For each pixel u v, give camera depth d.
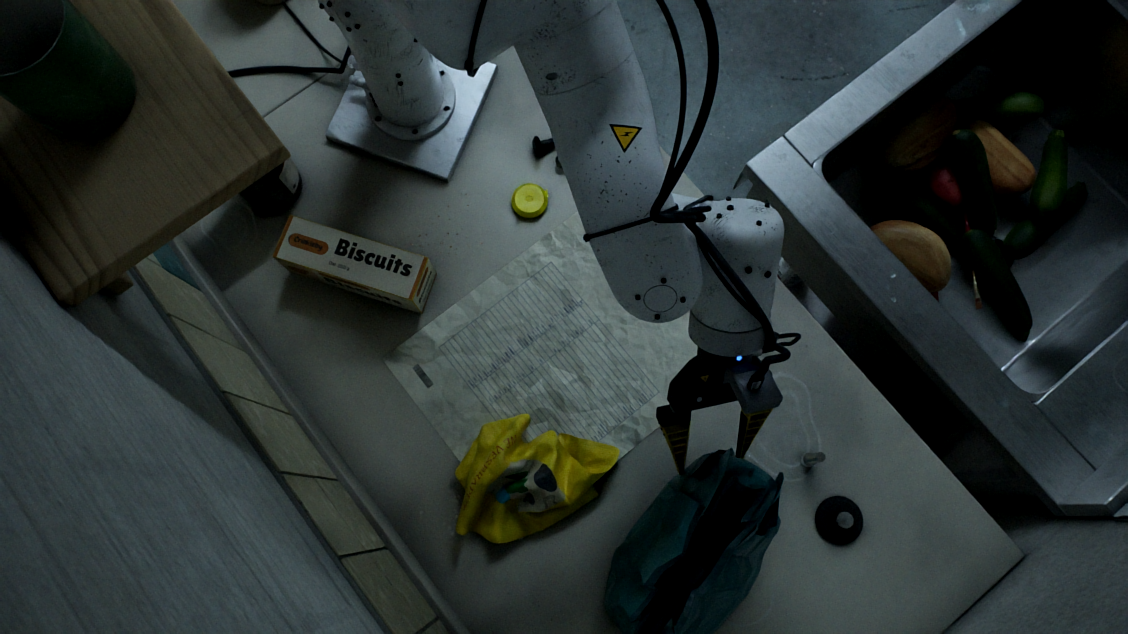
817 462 0.991
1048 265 1.366
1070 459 1.036
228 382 0.825
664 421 0.811
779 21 2.191
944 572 1.004
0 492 0.371
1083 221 1.384
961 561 1.007
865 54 2.169
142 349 0.686
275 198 1.065
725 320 0.728
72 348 0.557
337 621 0.649
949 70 1.282
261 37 1.170
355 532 0.863
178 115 0.618
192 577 0.481
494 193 1.117
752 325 0.732
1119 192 1.391
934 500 1.024
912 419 1.722
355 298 1.082
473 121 1.130
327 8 0.855
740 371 0.751
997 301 1.330
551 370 1.060
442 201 1.114
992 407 1.051
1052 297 1.354
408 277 1.016
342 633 0.641
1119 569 0.836
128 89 0.609
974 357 1.066
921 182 1.377
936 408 1.262
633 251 0.630
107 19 0.637
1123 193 1.386
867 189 1.397
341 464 0.996
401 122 1.100
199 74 0.626
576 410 1.048
